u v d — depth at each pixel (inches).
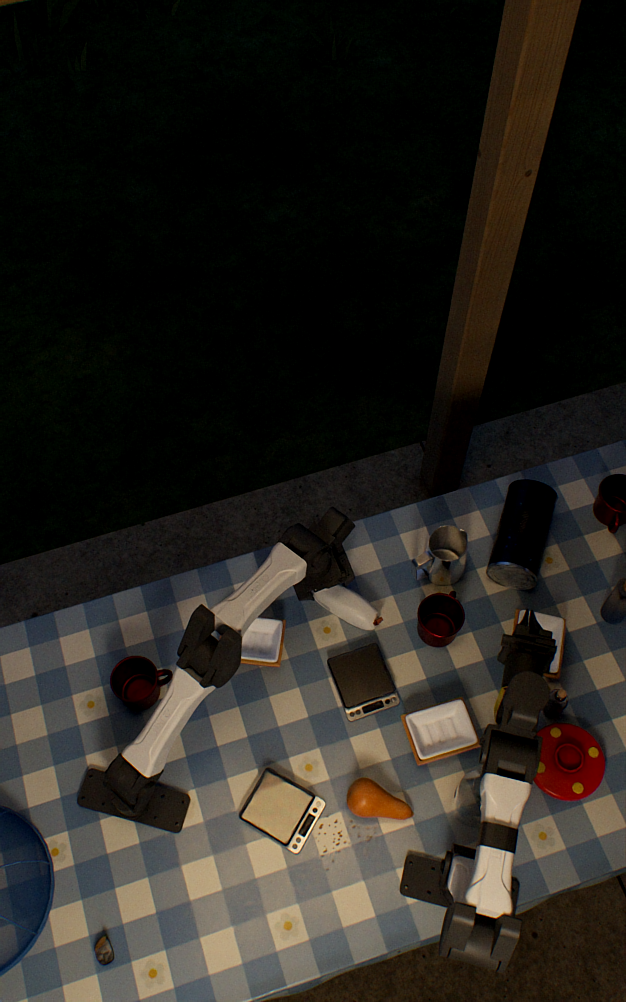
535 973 91.43
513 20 62.67
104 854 69.00
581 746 70.72
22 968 65.69
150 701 72.77
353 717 72.85
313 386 124.59
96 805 70.20
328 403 123.32
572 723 72.58
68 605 109.96
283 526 113.99
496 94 68.05
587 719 72.70
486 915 52.84
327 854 68.65
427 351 126.75
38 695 74.55
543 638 56.94
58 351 128.14
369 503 115.15
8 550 113.36
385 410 121.22
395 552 79.48
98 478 118.98
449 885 61.79
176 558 112.38
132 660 72.76
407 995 90.81
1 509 117.27
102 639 76.55
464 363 92.29
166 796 70.38
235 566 79.22
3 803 70.82
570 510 80.90
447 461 108.49
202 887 67.82
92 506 115.83
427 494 115.54
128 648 76.15
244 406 123.40
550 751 70.58
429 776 71.01
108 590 110.71
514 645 57.42
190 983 65.02
